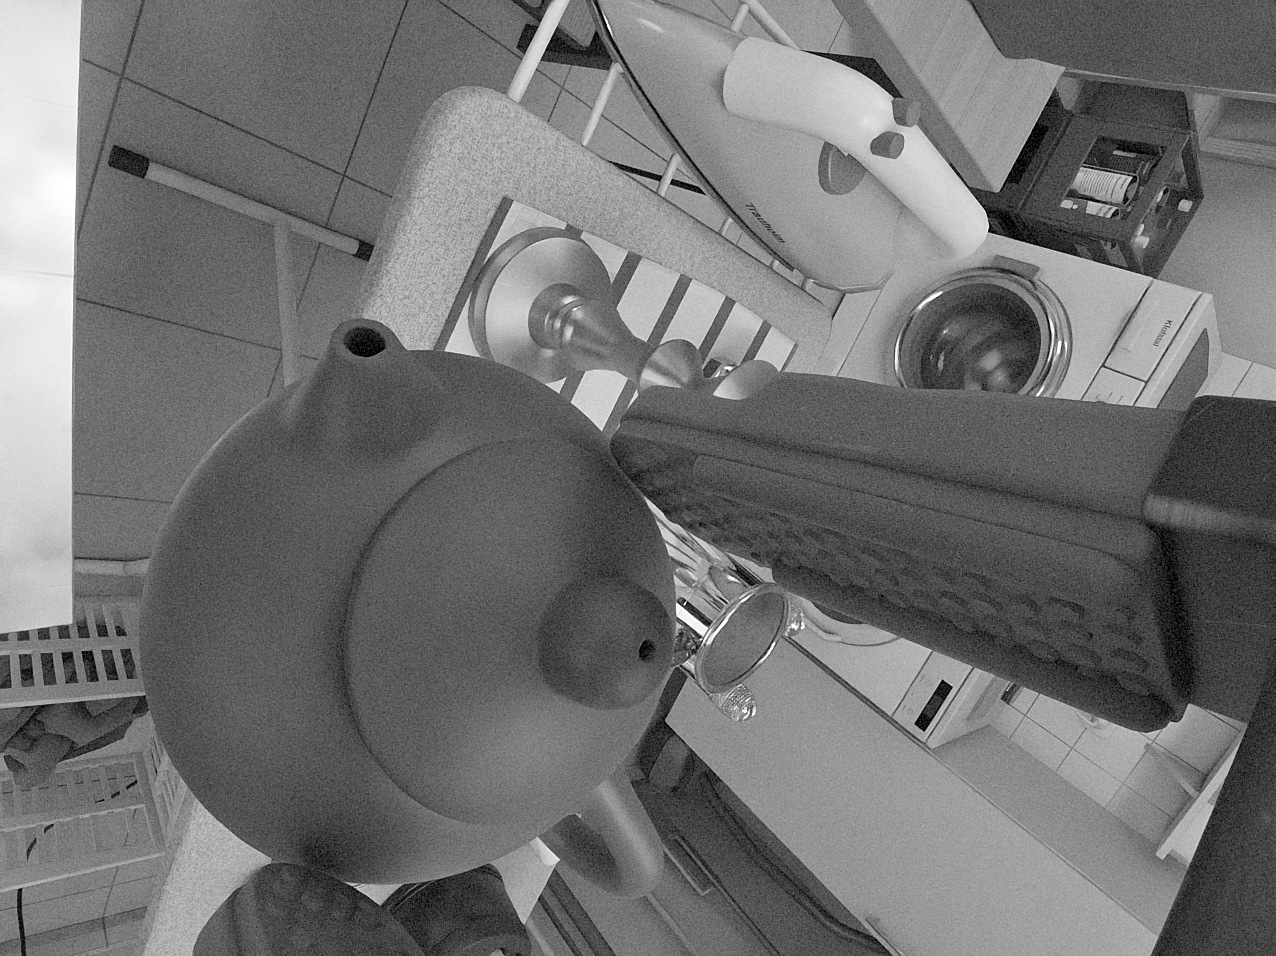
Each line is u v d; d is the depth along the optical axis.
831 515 0.071
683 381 0.314
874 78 0.725
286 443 0.091
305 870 0.092
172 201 0.979
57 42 0.342
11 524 0.425
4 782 1.193
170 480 1.149
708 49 0.346
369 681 0.081
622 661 0.080
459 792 0.086
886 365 1.918
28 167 0.357
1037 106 0.676
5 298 0.375
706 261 0.468
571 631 0.081
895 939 1.814
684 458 0.091
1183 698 0.064
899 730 1.888
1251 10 0.408
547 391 0.118
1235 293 1.974
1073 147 1.896
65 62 0.347
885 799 1.882
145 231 0.975
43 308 0.388
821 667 2.064
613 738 0.100
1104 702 0.066
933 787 1.807
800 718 2.075
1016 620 0.069
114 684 1.009
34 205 0.365
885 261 0.497
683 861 2.308
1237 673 0.058
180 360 1.078
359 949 0.083
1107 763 2.021
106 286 0.975
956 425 0.066
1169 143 1.747
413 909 0.560
